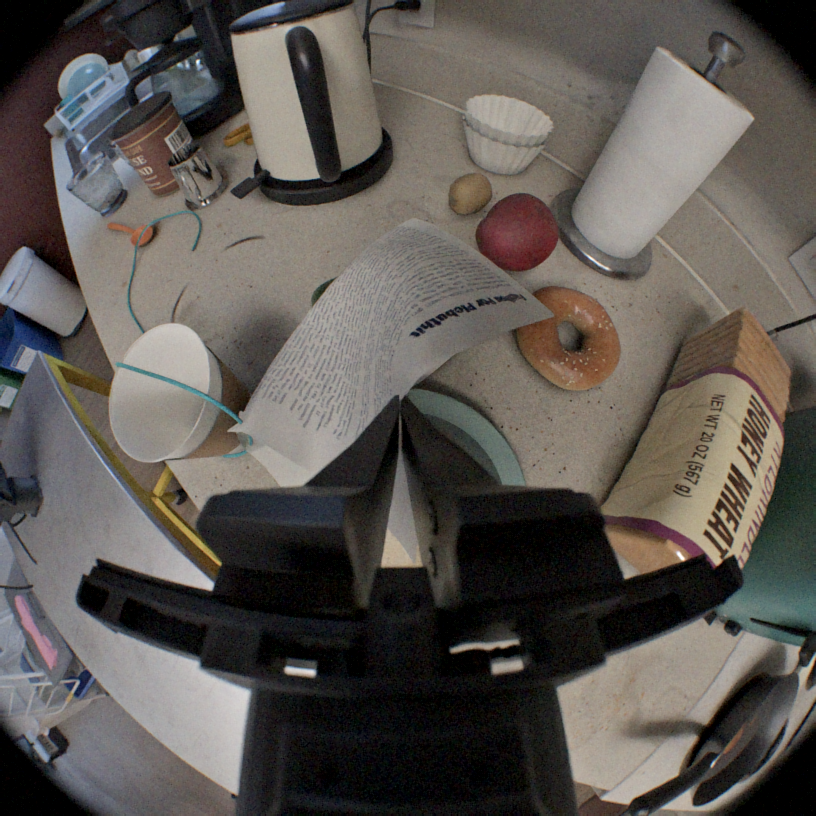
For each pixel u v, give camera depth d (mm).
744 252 234
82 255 323
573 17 160
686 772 114
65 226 346
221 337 288
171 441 210
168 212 332
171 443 208
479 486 70
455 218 322
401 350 136
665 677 213
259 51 148
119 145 226
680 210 273
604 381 284
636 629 53
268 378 213
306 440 207
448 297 154
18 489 254
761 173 155
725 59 65
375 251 215
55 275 1009
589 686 217
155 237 322
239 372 281
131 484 343
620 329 297
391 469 103
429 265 177
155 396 205
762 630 147
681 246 310
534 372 285
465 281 172
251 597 51
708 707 191
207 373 239
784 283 215
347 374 212
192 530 912
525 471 266
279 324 291
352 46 175
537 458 268
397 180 336
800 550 119
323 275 303
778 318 240
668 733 188
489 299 165
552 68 244
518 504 51
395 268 184
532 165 351
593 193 261
